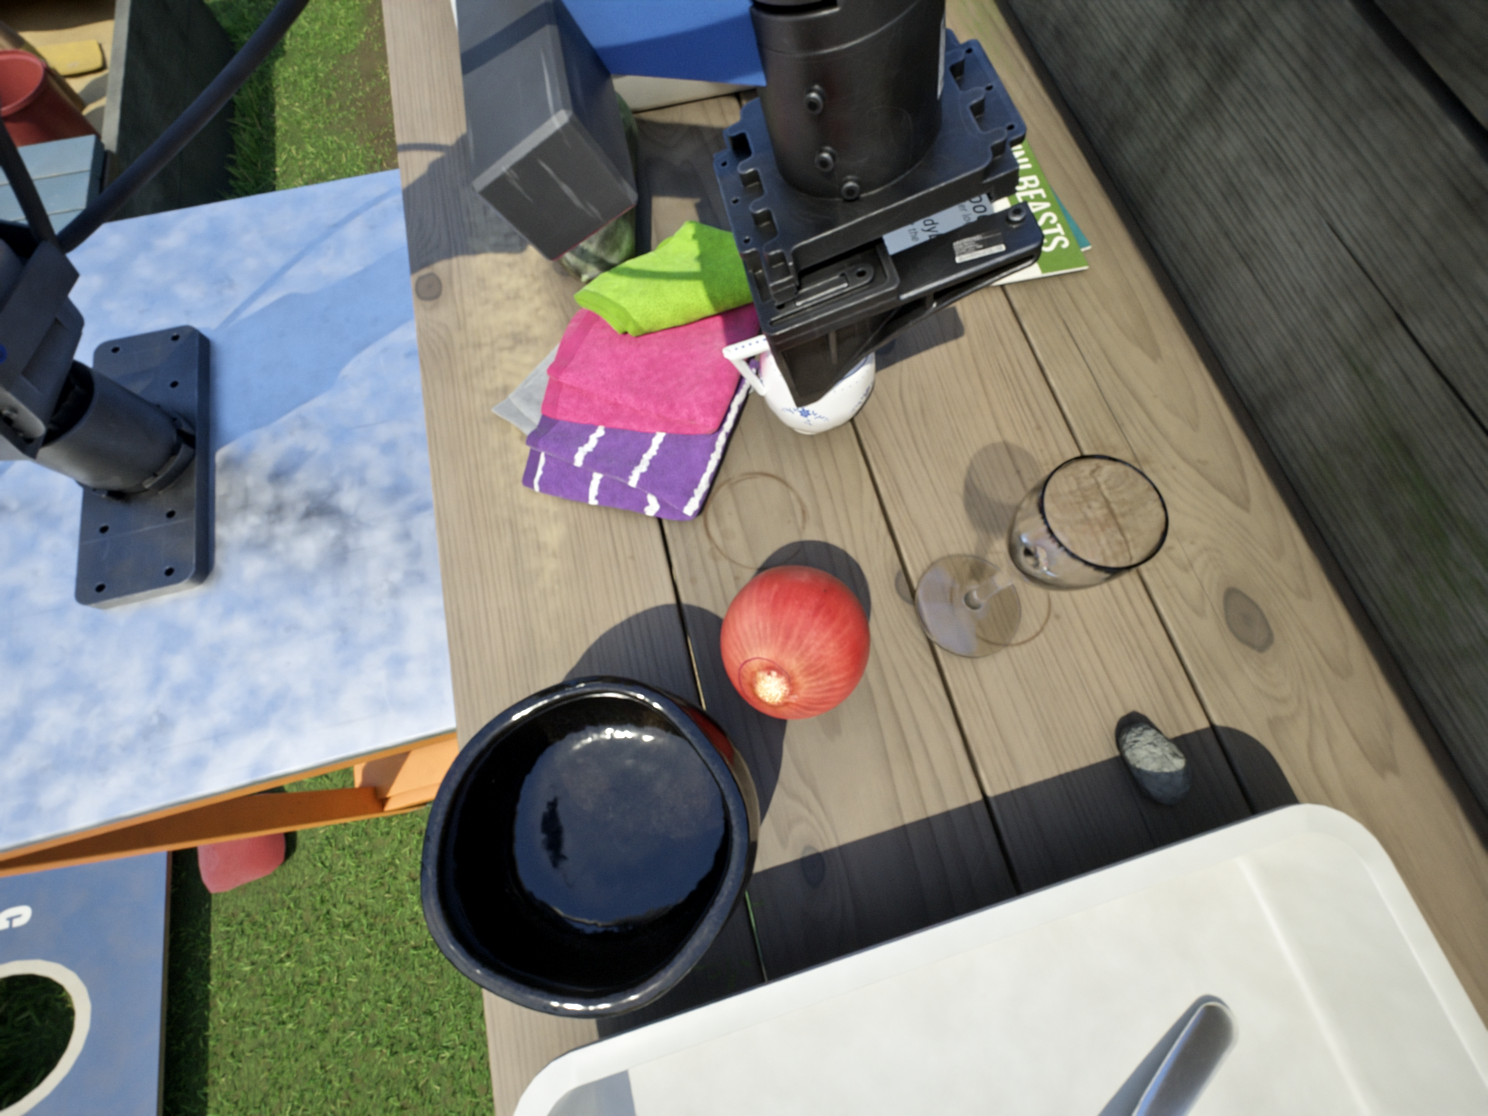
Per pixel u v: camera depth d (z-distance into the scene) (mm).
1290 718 304
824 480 344
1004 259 199
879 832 287
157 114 1223
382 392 408
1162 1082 247
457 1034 895
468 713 303
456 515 336
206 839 540
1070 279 390
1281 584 326
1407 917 228
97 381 332
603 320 354
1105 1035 259
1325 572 328
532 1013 263
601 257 349
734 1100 252
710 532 334
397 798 806
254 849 940
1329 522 328
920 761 297
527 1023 262
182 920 942
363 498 384
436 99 438
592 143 129
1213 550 332
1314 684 310
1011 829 287
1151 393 363
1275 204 316
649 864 269
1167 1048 258
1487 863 284
